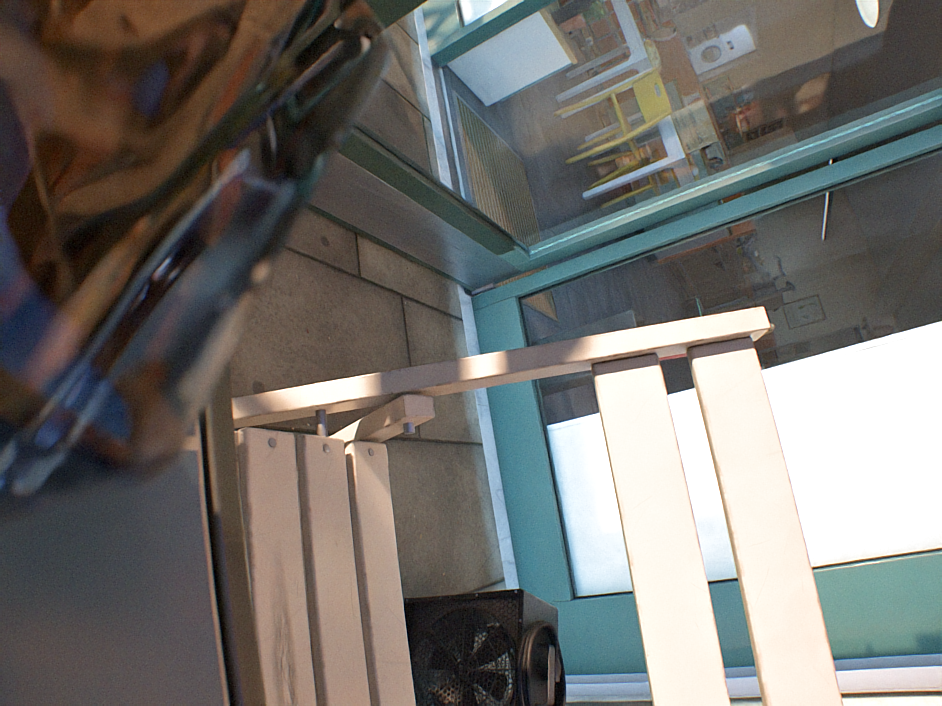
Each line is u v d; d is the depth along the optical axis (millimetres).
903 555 1137
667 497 440
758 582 411
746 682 1143
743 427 447
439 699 1015
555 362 473
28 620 68
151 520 88
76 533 77
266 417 504
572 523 1616
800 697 382
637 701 1221
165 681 81
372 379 490
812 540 1278
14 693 64
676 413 1511
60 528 75
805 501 1302
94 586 77
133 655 78
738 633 1274
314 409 500
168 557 88
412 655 1083
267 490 407
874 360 1267
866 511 1225
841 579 1178
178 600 88
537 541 1595
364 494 498
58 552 74
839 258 8771
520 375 486
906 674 992
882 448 1229
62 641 71
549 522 1586
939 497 1150
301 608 400
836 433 1289
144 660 79
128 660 77
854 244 8671
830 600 1182
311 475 450
